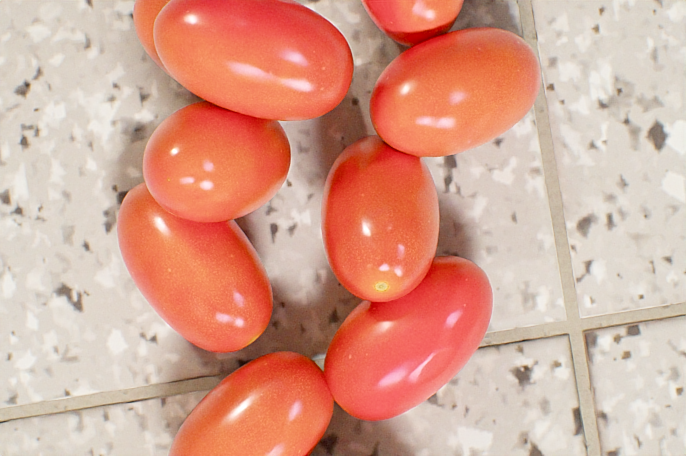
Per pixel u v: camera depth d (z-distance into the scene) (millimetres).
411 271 408
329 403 424
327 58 401
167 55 399
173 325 423
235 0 398
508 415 440
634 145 442
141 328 441
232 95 400
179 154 398
